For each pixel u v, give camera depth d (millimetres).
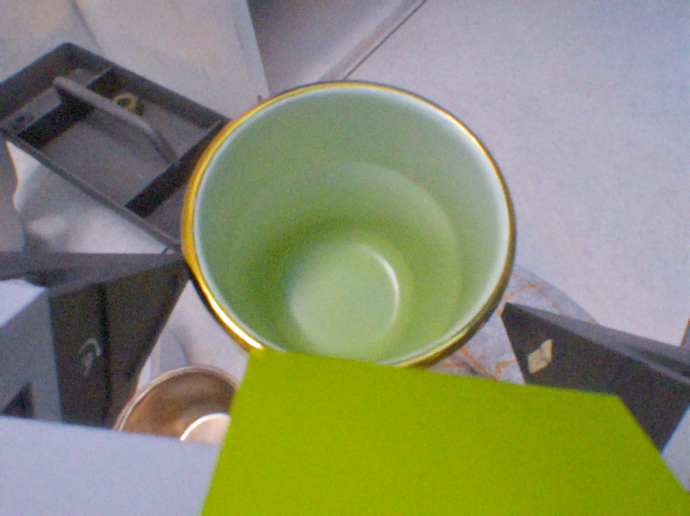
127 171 378
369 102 130
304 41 538
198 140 359
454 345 101
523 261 379
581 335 90
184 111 397
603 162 429
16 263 76
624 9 556
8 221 352
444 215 151
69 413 67
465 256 141
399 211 166
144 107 421
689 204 397
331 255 185
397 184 159
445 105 488
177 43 438
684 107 460
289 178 156
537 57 519
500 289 106
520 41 537
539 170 430
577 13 559
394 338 171
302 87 125
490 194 118
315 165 157
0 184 346
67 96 388
